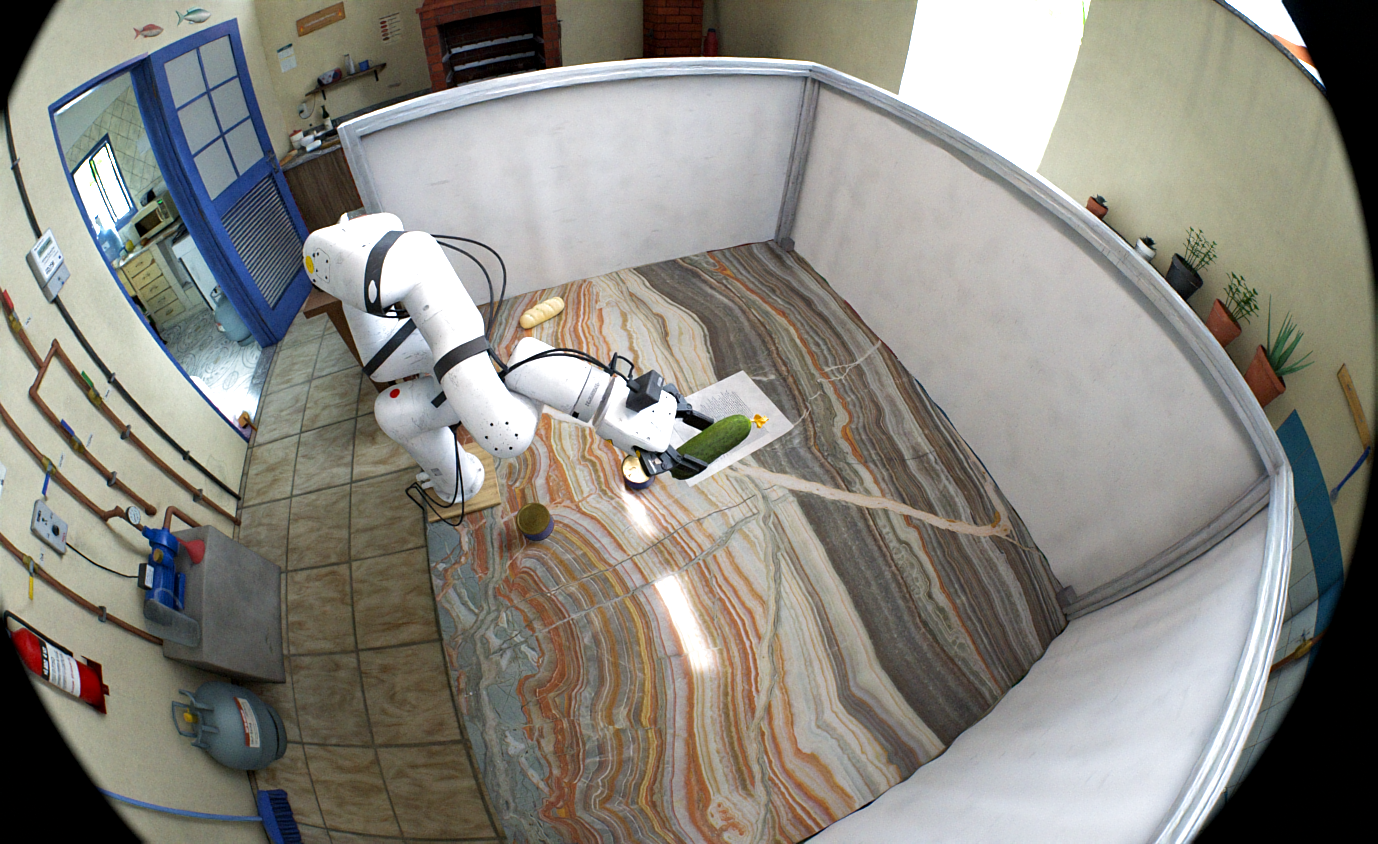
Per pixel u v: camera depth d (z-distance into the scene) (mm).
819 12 1817
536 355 518
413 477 1617
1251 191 305
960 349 927
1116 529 533
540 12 2203
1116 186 823
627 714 591
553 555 790
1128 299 477
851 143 1060
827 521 843
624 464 893
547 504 863
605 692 617
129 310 820
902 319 1106
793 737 555
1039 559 730
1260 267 342
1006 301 763
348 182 2445
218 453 1352
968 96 3313
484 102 854
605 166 1109
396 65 2406
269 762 597
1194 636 178
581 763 523
